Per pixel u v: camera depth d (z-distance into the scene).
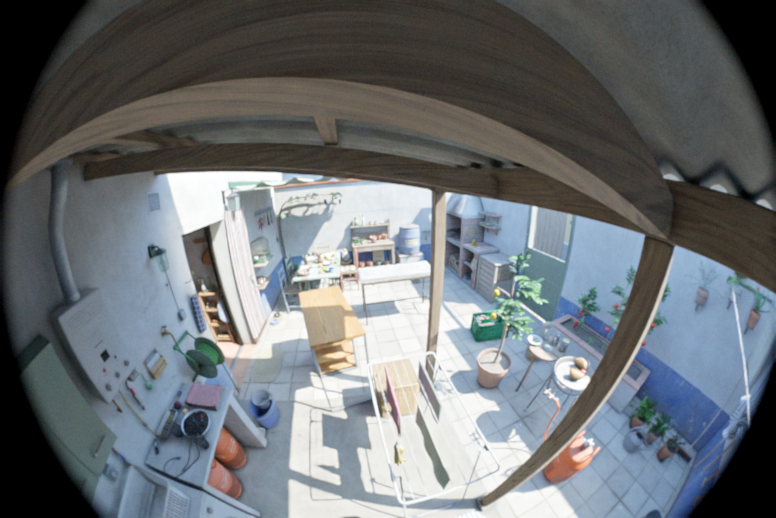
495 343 2.898
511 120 0.094
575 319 2.493
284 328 3.347
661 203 0.186
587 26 0.096
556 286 2.937
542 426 1.494
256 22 0.053
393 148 1.021
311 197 4.337
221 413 0.977
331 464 1.351
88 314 0.322
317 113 0.118
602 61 0.139
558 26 0.125
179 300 1.348
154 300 1.025
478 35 0.076
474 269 4.427
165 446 0.530
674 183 0.212
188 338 1.365
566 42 0.142
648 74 0.080
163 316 1.098
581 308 2.430
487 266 4.328
